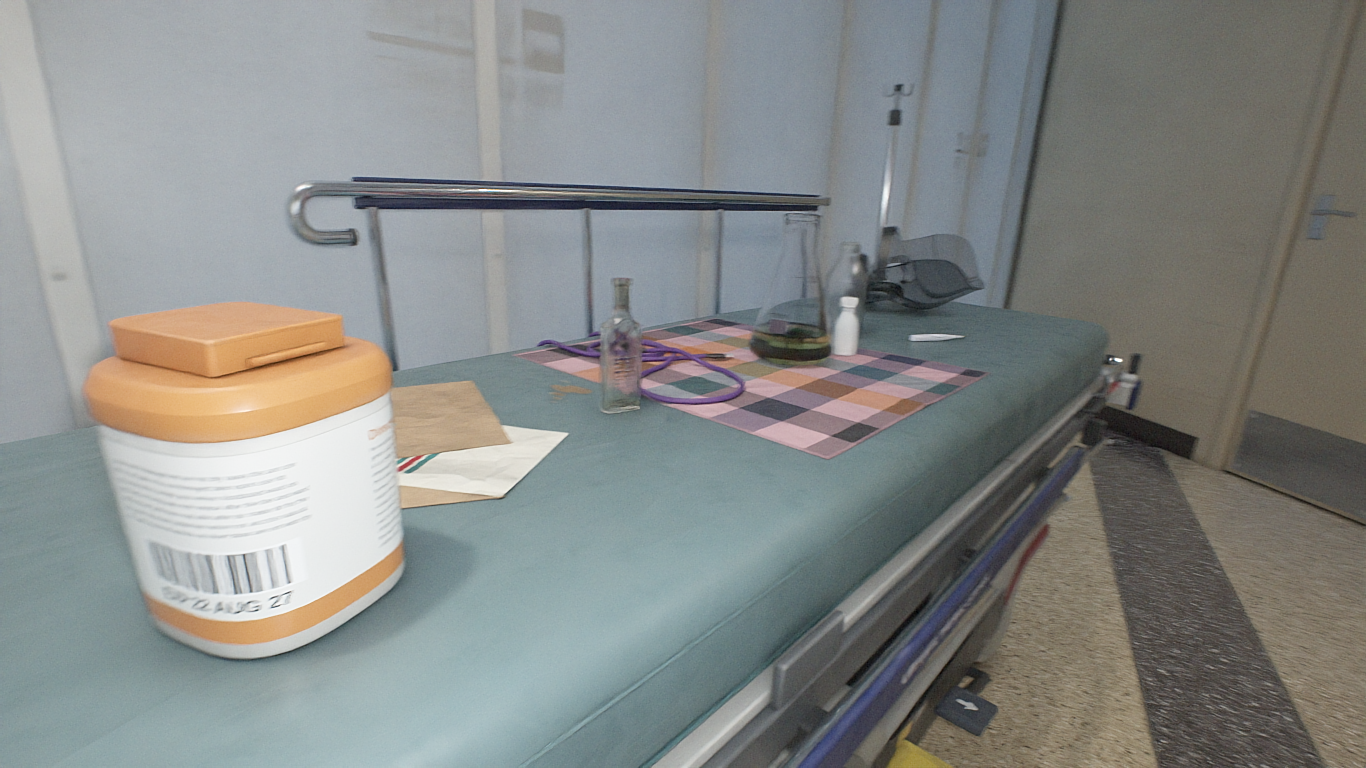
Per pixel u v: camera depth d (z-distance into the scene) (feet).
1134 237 9.471
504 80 3.632
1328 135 7.226
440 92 3.383
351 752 0.967
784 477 1.975
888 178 5.974
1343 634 5.241
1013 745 4.061
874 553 2.107
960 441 2.566
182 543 1.055
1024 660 4.833
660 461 2.051
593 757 1.233
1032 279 11.275
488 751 1.053
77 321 2.514
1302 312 7.589
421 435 2.143
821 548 1.794
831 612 2.040
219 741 0.968
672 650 1.360
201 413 0.973
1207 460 8.696
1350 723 4.299
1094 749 4.047
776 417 2.492
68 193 2.408
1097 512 7.238
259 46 2.757
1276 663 4.876
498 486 1.811
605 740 1.251
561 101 3.940
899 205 7.687
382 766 0.964
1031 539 4.663
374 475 1.243
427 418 2.292
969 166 9.043
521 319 4.095
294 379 1.061
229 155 2.771
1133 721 4.280
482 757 1.044
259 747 0.962
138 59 2.473
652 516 1.711
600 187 3.875
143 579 1.148
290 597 1.125
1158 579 5.960
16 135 2.267
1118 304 9.781
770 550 1.652
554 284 4.224
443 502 1.720
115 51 2.417
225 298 2.885
